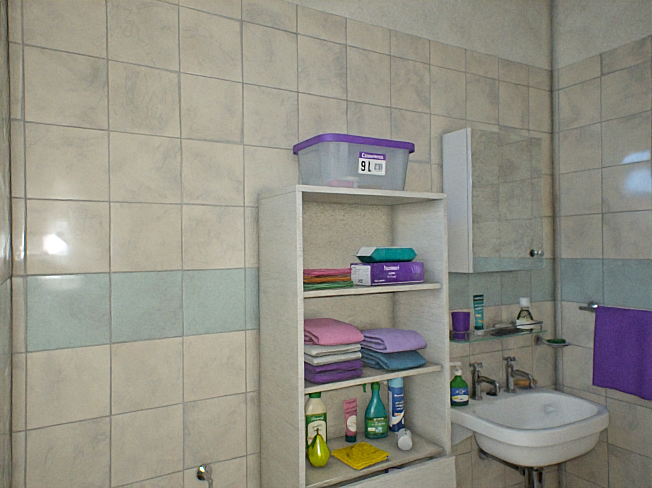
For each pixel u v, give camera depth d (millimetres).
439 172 1997
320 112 1722
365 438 1696
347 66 1781
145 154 1428
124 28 1406
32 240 1287
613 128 2111
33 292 1287
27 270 1281
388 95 1872
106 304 1372
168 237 1458
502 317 2171
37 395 1289
